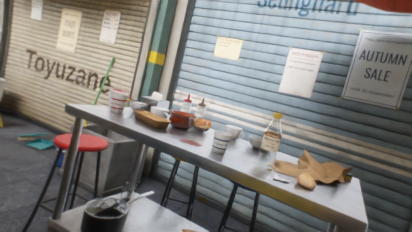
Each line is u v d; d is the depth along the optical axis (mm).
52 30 3937
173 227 1427
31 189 2260
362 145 2146
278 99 2446
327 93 2271
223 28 2739
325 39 2291
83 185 2440
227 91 2685
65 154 2582
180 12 2897
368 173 2120
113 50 3399
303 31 2373
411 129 2008
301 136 2348
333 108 2245
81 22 3684
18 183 2322
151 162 3021
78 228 1242
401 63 2046
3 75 4367
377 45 2118
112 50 3406
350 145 2181
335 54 2263
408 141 2013
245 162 964
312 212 743
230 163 900
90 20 3601
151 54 2846
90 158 2432
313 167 1031
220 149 992
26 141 3266
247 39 2607
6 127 3627
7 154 2833
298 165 1053
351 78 2189
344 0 2241
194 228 1468
